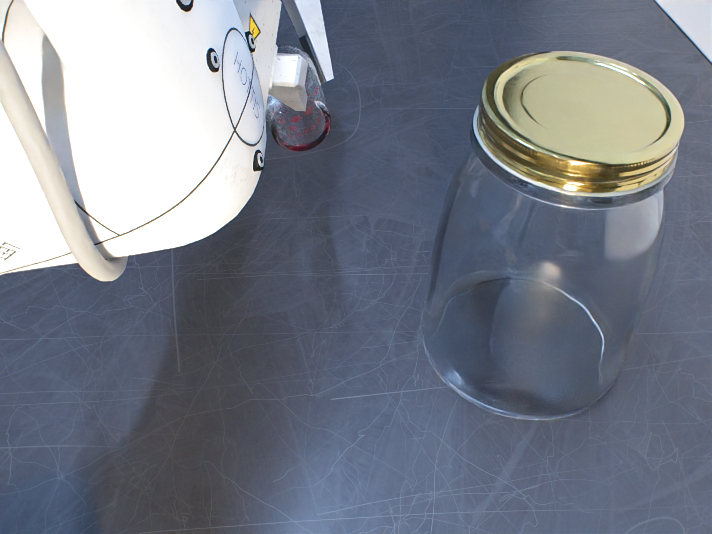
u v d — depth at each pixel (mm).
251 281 500
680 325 490
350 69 676
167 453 413
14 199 194
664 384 458
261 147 221
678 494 409
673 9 756
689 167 600
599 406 445
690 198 575
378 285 503
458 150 603
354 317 483
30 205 194
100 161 184
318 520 391
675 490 410
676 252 535
